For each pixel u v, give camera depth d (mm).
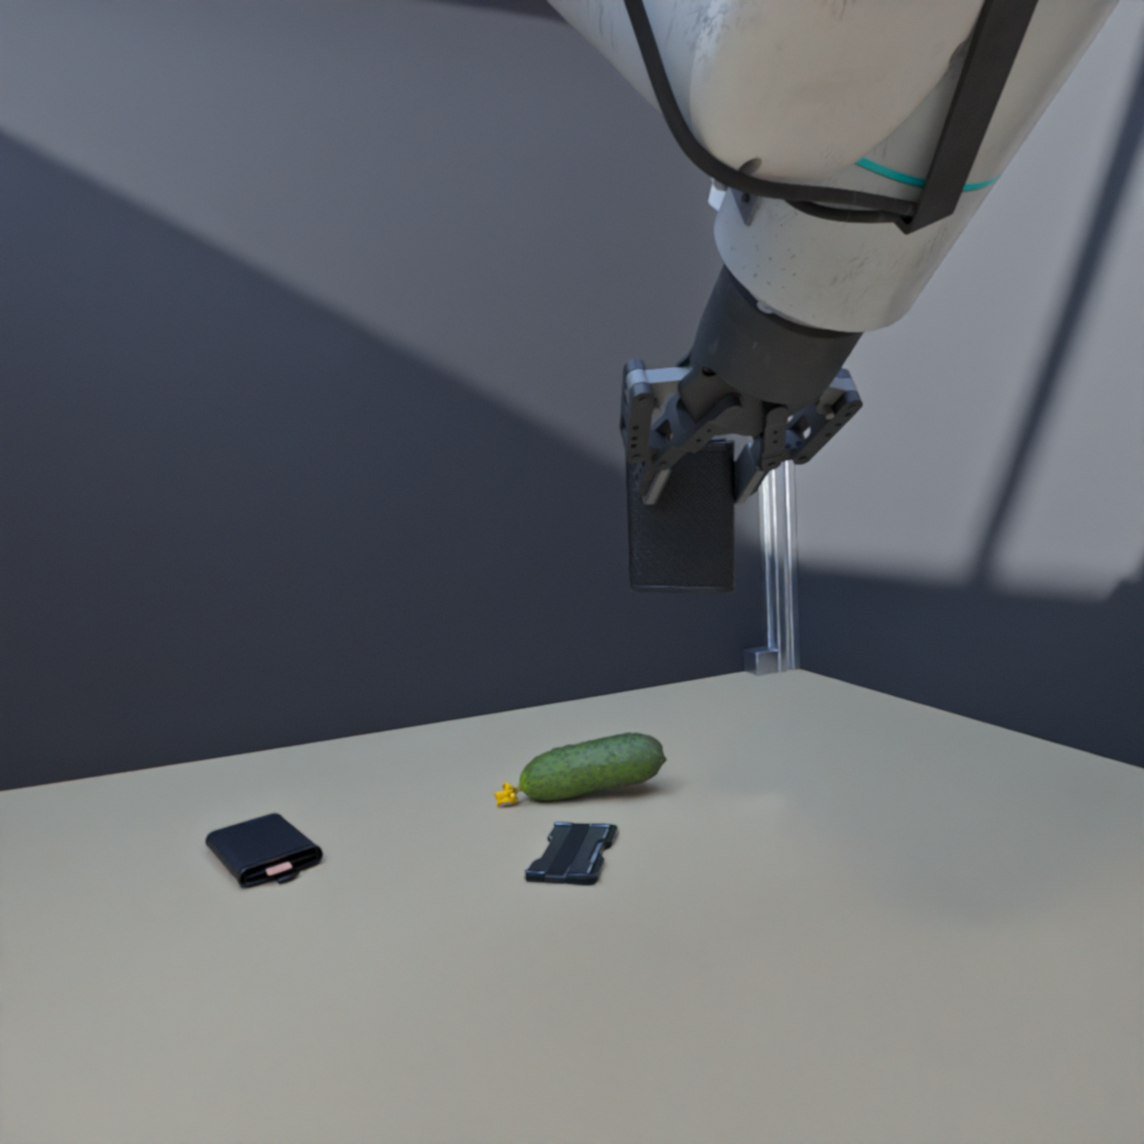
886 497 1034
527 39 1037
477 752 934
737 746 899
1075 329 771
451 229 1021
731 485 506
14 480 861
